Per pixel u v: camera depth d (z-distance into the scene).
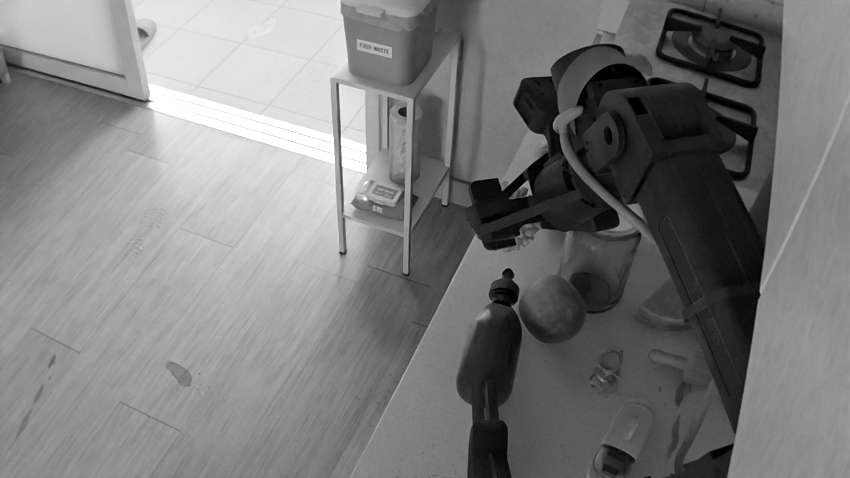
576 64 0.600
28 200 2.394
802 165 0.322
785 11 0.508
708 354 0.476
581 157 0.613
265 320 2.109
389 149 2.188
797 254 0.285
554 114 0.665
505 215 0.685
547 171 0.667
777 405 0.243
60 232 2.303
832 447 0.173
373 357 2.041
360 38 1.754
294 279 2.208
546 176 0.665
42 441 1.820
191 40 3.014
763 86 1.485
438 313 1.040
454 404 0.948
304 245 2.295
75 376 1.958
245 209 2.388
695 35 1.553
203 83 2.819
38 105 2.733
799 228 0.294
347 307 2.148
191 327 2.084
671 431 0.925
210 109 2.712
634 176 0.527
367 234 2.331
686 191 0.491
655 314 1.013
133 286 2.171
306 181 2.477
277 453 1.843
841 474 0.160
